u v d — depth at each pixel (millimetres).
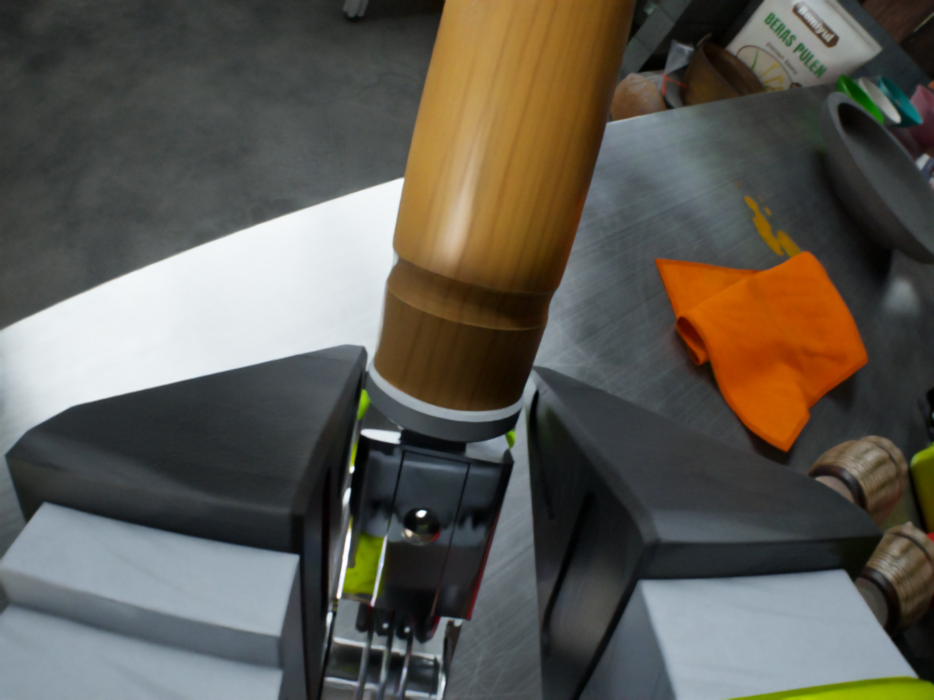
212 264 283
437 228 72
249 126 1346
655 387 351
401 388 81
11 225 1012
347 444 84
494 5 62
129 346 250
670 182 455
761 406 375
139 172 1182
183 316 266
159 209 1164
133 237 1114
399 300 78
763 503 51
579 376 334
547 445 85
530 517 285
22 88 1154
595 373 339
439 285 75
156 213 1157
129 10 1386
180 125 1276
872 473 306
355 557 82
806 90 721
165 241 1138
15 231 1011
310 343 285
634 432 71
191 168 1236
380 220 333
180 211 1180
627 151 452
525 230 71
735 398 372
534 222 71
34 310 967
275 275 294
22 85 1157
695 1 1737
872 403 441
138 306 259
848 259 532
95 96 1223
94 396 233
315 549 52
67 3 1319
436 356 78
